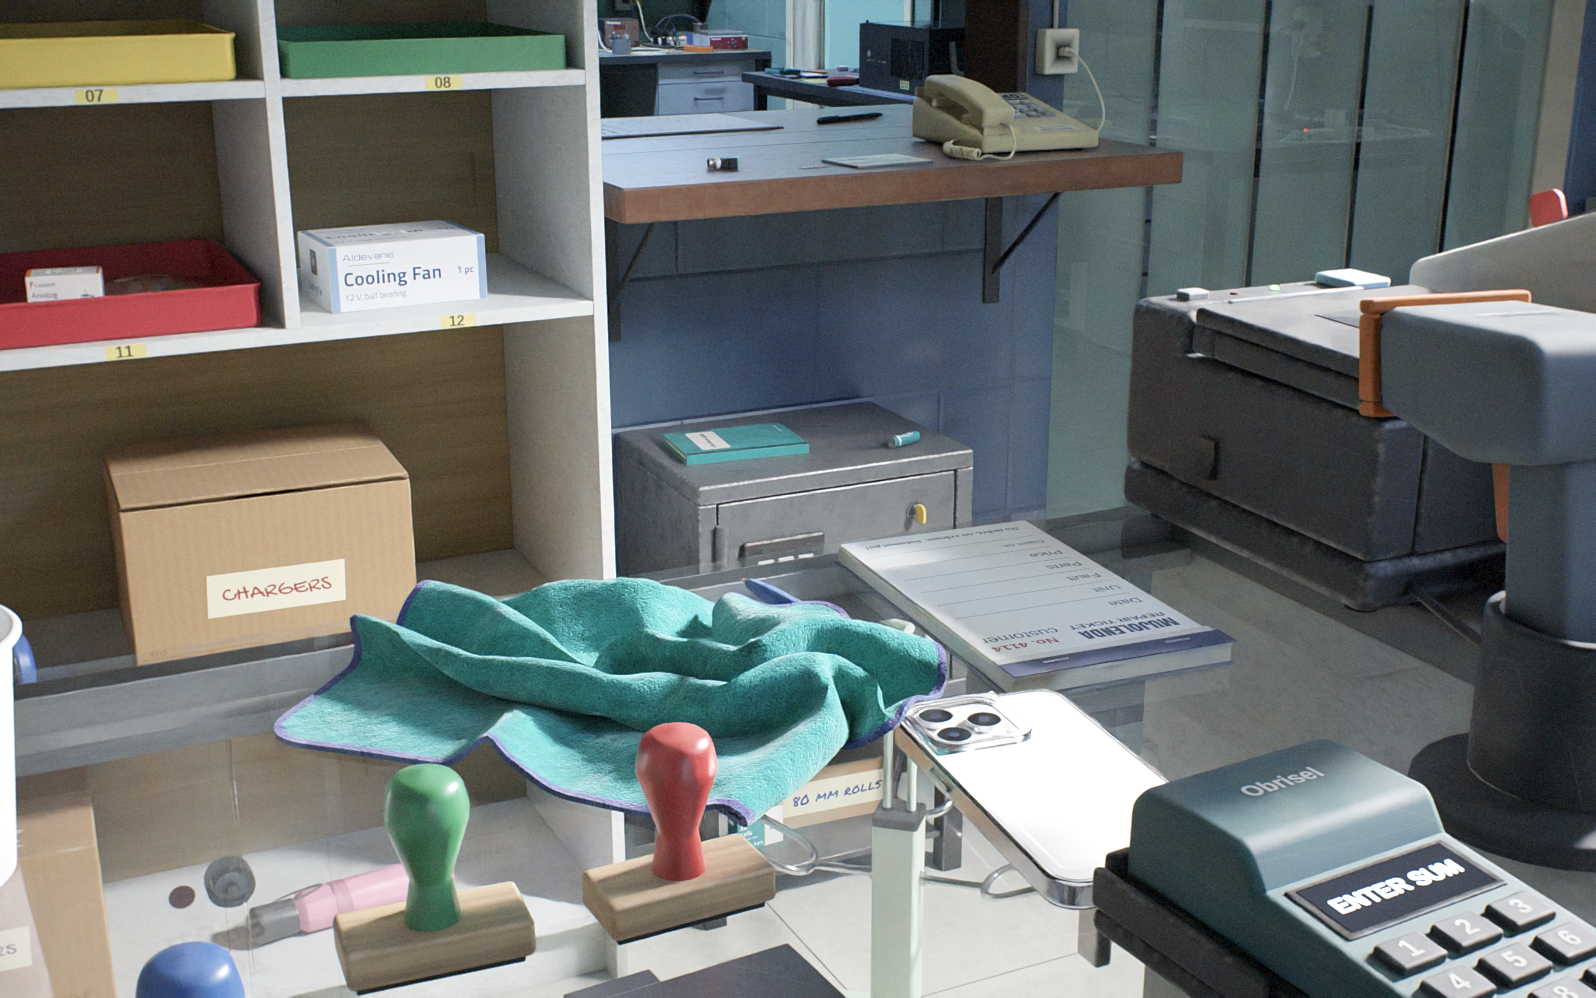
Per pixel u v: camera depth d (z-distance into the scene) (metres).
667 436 2.335
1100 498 4.107
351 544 1.985
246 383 2.174
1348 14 4.422
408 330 1.892
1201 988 0.538
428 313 1.911
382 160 2.171
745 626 0.760
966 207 2.555
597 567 2.082
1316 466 0.854
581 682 0.725
